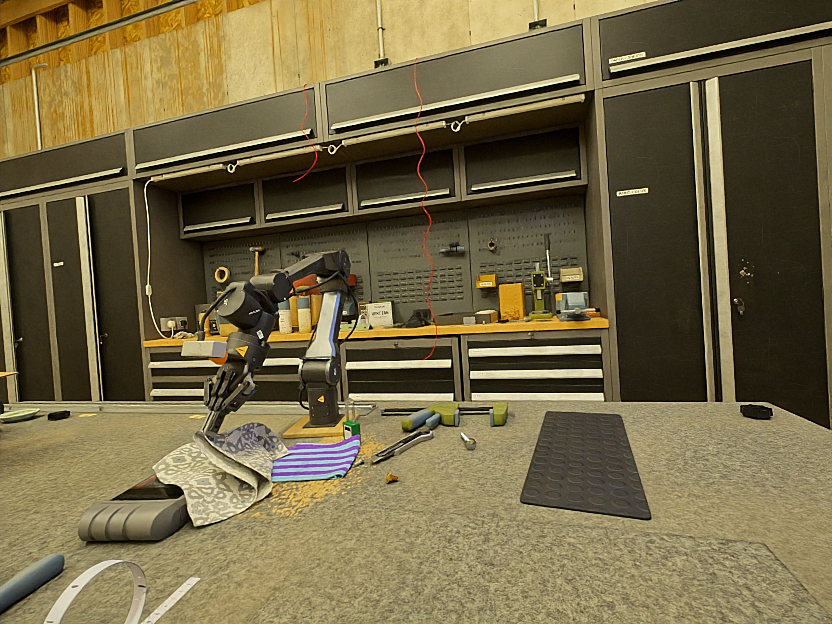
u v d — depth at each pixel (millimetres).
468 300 2451
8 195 2790
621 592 367
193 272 2889
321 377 920
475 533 475
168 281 2684
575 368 1807
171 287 2703
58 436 1027
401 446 766
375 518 524
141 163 2455
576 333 1800
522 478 621
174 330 2706
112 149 2515
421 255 2523
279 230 2745
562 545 442
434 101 1943
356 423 816
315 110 2123
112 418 1179
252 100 2223
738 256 1622
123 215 2509
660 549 425
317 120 2117
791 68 1554
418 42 2563
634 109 1707
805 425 763
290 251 2780
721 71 1616
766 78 1577
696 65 1639
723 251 1614
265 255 2837
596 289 2020
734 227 1623
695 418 843
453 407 959
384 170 2367
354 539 480
